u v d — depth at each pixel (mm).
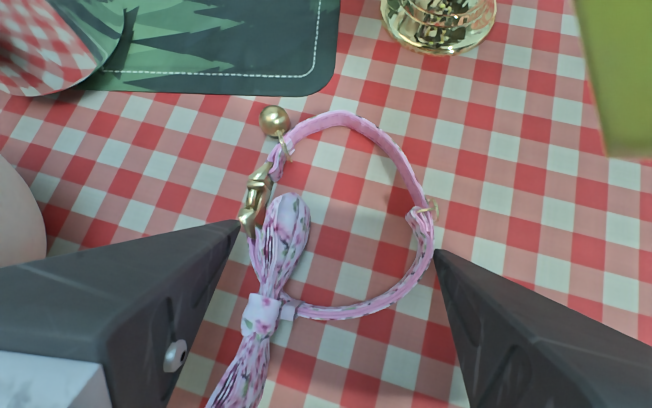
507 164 111
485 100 118
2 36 94
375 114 119
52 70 110
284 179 113
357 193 111
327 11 133
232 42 131
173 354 58
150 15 138
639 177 107
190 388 95
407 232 106
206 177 115
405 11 121
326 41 129
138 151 120
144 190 115
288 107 122
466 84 121
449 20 115
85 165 119
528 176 109
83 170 119
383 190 110
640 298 96
